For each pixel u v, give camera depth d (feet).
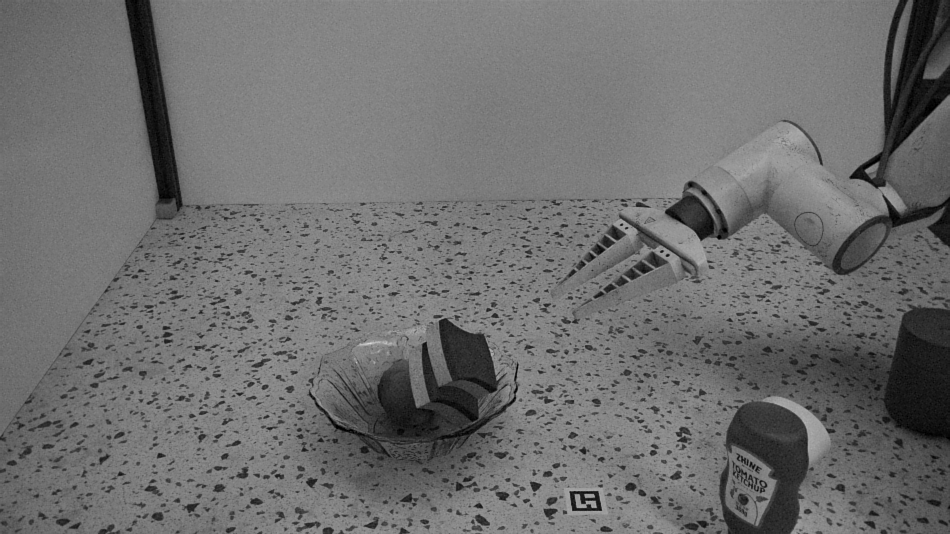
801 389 3.636
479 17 4.910
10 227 3.486
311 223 5.108
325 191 5.334
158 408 3.542
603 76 5.072
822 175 3.271
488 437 3.369
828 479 3.150
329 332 4.048
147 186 5.031
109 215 4.477
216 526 2.959
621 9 4.911
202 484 3.143
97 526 2.962
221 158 5.227
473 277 4.513
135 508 3.037
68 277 3.996
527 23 4.931
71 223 4.036
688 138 5.246
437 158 5.261
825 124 5.230
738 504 2.711
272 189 5.320
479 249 4.798
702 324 4.094
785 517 2.643
